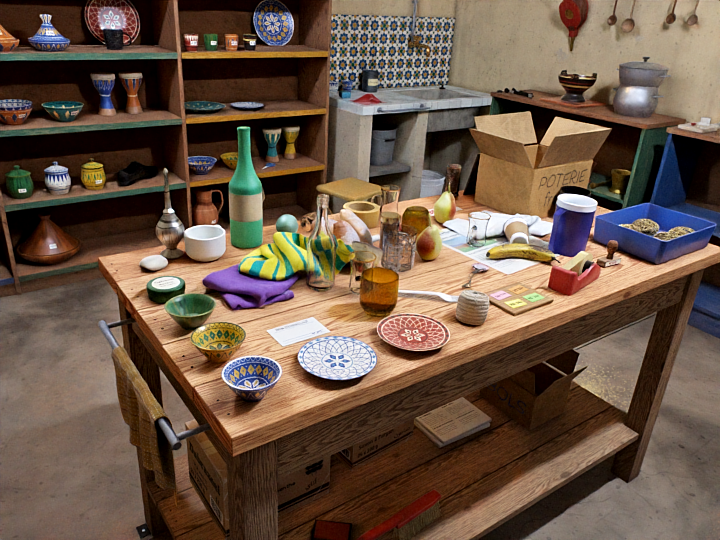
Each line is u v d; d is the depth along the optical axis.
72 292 3.023
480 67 4.224
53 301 2.931
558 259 1.568
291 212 3.966
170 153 3.364
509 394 1.966
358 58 3.971
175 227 1.418
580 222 1.545
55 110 2.818
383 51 4.064
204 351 1.026
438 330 1.174
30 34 2.883
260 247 1.454
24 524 1.746
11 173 2.825
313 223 1.530
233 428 0.907
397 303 1.300
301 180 4.000
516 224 1.619
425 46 4.045
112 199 3.389
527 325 1.242
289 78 3.743
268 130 3.615
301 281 1.372
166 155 3.426
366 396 1.028
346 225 1.457
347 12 3.817
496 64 4.105
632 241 1.600
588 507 1.914
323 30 3.447
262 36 3.485
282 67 3.689
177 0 3.203
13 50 2.663
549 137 2.039
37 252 3.011
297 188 4.066
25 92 2.958
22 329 2.689
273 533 1.064
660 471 2.080
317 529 1.519
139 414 1.131
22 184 2.839
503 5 3.963
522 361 1.358
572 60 3.635
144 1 3.113
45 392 2.295
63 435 2.087
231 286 1.269
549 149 1.712
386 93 3.971
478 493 1.674
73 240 3.145
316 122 3.705
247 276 1.345
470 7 4.191
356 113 3.536
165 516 1.547
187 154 3.199
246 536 1.026
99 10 2.999
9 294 2.955
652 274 1.510
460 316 1.224
